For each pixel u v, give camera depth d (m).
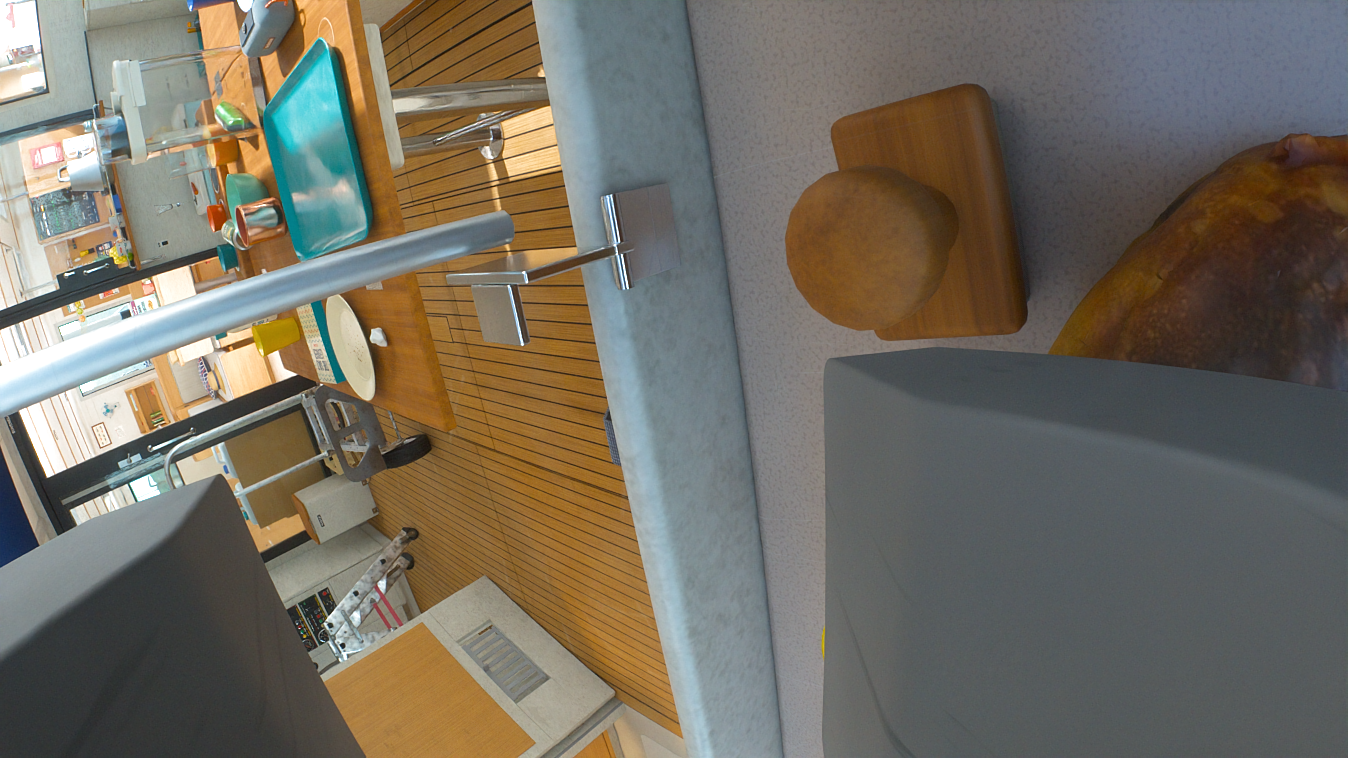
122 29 2.785
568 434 2.084
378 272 0.172
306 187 0.991
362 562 4.016
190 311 0.135
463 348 2.377
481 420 2.488
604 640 2.487
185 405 5.540
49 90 2.568
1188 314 0.092
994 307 0.163
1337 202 0.072
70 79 2.625
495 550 2.900
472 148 1.886
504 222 0.201
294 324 1.318
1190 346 0.090
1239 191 0.089
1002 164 0.153
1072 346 0.119
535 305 1.948
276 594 0.057
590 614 2.478
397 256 0.175
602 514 2.124
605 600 2.345
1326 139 0.077
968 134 0.150
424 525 3.521
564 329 1.890
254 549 0.054
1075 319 0.123
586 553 2.303
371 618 4.090
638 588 2.150
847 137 0.173
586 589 2.416
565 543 2.386
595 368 1.856
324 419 2.528
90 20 2.519
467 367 2.409
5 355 3.102
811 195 0.138
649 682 2.372
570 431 2.069
